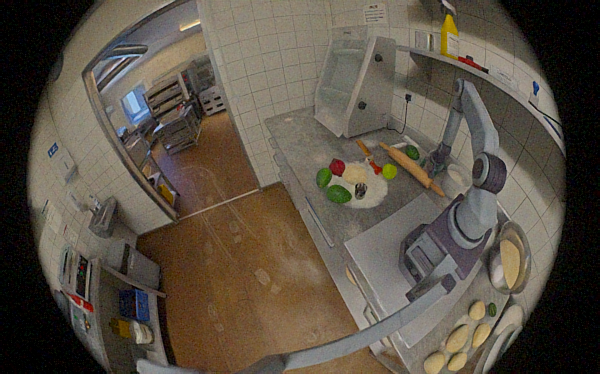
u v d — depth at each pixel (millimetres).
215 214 1832
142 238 1640
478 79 308
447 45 290
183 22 1839
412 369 160
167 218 1655
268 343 850
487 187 179
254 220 1714
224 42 867
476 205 197
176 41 2913
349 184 708
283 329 936
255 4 727
